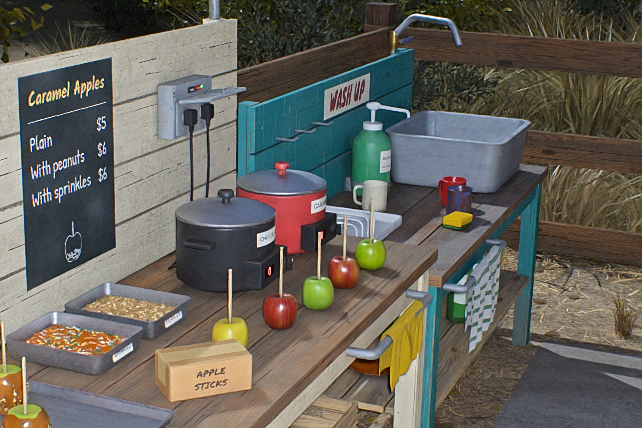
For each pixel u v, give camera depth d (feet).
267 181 9.472
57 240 7.938
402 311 9.906
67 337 7.513
